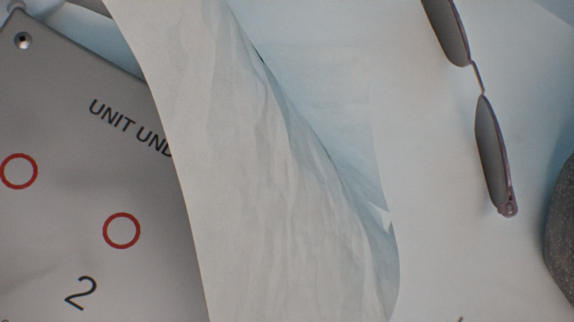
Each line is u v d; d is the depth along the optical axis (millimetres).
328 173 438
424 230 590
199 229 343
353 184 534
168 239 520
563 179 563
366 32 612
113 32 601
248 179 364
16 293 509
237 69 351
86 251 516
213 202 347
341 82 601
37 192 521
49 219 518
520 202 597
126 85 535
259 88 369
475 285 585
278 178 384
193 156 334
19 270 512
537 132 607
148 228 521
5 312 507
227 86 345
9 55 534
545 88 613
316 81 599
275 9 611
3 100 529
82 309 510
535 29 620
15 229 516
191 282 517
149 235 520
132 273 515
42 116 529
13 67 533
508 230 593
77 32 600
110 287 513
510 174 600
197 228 342
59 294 511
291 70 599
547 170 602
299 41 608
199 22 327
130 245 518
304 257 410
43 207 519
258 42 606
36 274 512
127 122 531
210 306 358
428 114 605
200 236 344
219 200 350
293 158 397
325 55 606
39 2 591
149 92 535
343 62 606
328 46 609
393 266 507
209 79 335
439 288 584
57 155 525
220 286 361
